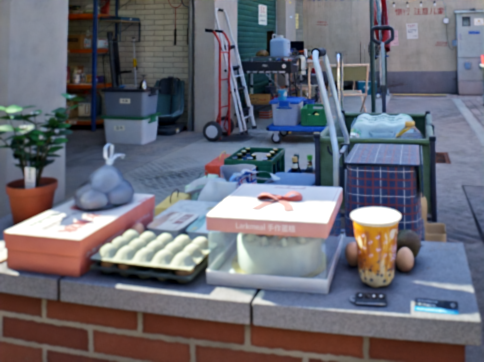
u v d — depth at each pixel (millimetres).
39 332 1162
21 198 1442
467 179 3564
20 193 1436
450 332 958
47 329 1158
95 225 1240
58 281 1134
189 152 4578
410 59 9776
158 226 1354
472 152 4441
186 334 1091
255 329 1062
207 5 5724
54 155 1539
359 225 1100
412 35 9803
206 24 5708
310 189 1334
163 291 1083
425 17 9783
